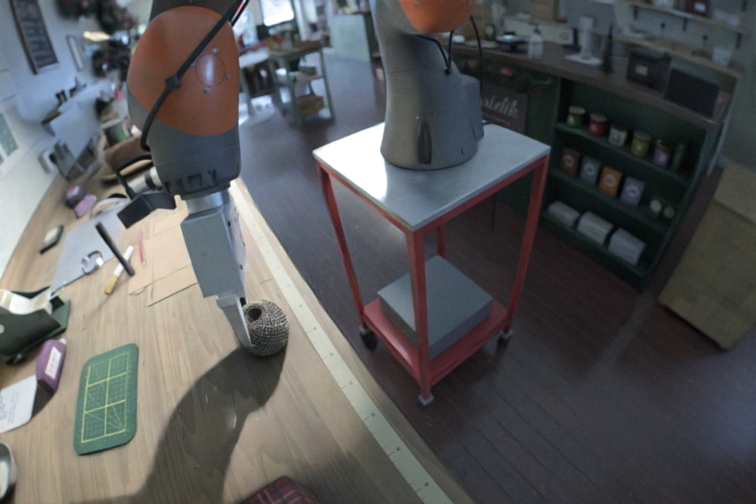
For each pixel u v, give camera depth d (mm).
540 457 950
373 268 1776
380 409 355
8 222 628
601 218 1590
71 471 271
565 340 1293
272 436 336
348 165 797
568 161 1539
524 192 1842
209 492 280
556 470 900
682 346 1120
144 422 345
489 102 1740
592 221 1556
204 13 279
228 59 307
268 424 348
